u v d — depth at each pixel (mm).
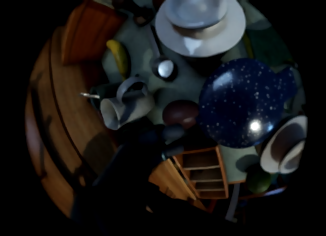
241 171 177
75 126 162
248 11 54
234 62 51
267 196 853
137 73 209
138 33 163
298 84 54
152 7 120
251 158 154
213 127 77
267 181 92
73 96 173
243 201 550
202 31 58
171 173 202
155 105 221
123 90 116
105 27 145
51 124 110
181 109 140
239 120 63
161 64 174
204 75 149
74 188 99
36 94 81
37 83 81
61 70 144
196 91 167
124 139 65
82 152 157
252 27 69
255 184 109
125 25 164
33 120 66
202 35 61
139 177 52
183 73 164
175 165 185
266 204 892
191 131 205
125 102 142
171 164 181
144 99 177
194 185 209
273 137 60
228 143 76
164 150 78
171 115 145
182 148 78
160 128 77
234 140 71
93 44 173
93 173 160
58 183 74
